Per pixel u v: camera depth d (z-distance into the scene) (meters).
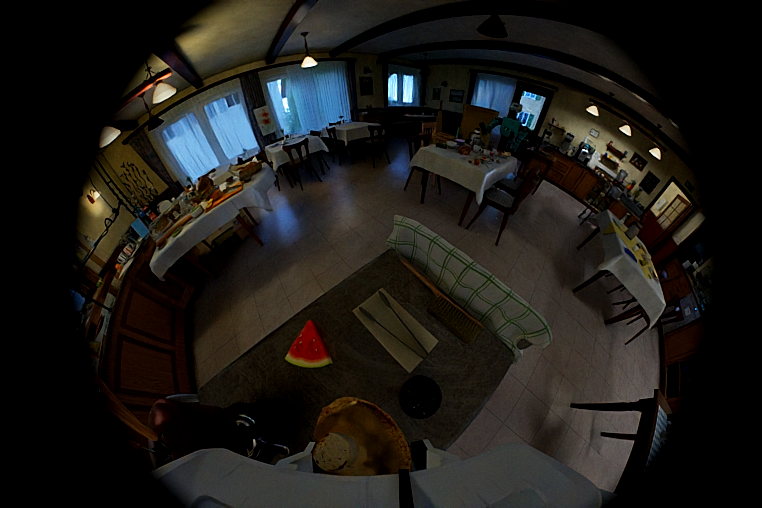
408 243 0.447
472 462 0.050
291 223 1.897
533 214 2.097
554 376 0.848
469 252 1.595
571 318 1.115
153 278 0.667
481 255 1.573
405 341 0.336
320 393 0.270
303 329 0.331
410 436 0.226
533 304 1.234
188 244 0.880
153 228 0.706
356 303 0.393
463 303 0.410
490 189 1.514
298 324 0.356
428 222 1.867
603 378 0.706
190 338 0.936
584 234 1.909
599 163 1.989
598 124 1.481
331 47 1.723
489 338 0.337
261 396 0.247
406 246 0.454
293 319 0.361
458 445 0.674
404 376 0.297
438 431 0.229
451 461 0.060
